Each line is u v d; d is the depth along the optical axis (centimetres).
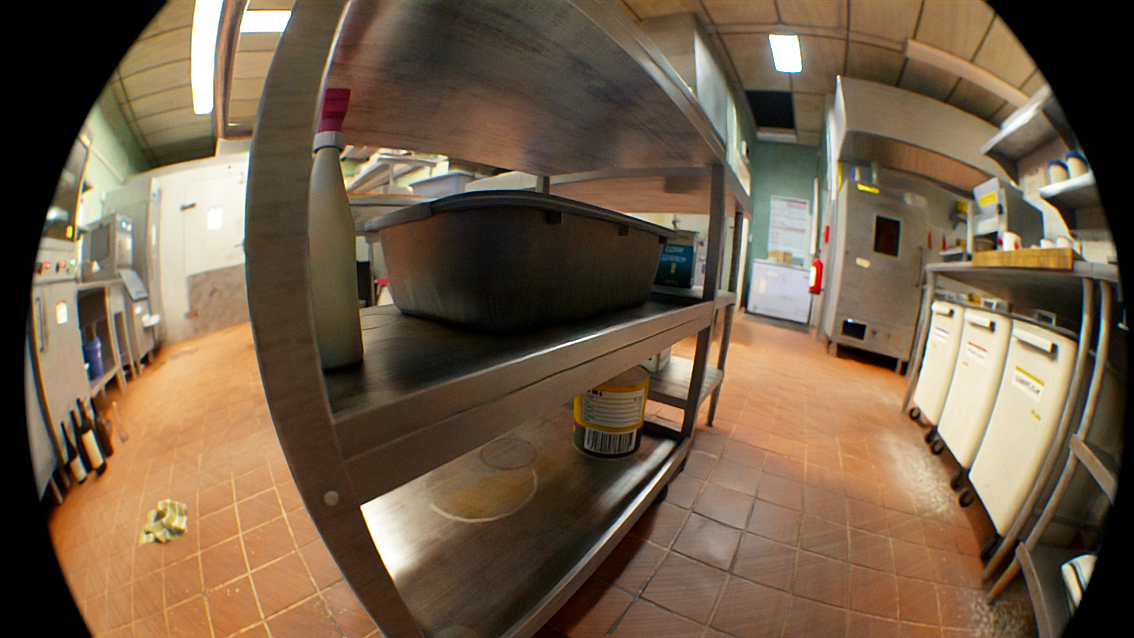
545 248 34.5
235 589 36.3
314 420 11.7
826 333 278.3
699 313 57.1
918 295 185.0
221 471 68.2
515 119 41.8
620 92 32.0
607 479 64.0
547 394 25.8
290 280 9.6
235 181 227.5
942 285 204.8
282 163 7.7
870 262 207.8
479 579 39.8
